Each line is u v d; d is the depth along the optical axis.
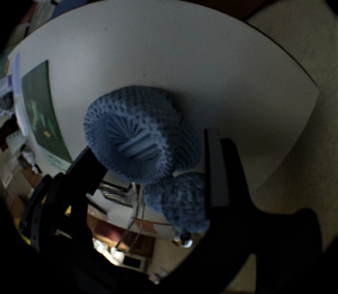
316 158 0.085
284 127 0.105
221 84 0.092
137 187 0.168
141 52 0.084
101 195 0.214
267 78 0.084
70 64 0.085
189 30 0.073
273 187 0.152
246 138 0.115
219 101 0.099
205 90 0.096
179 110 0.102
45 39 0.059
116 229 0.566
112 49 0.081
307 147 0.108
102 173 0.065
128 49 0.082
